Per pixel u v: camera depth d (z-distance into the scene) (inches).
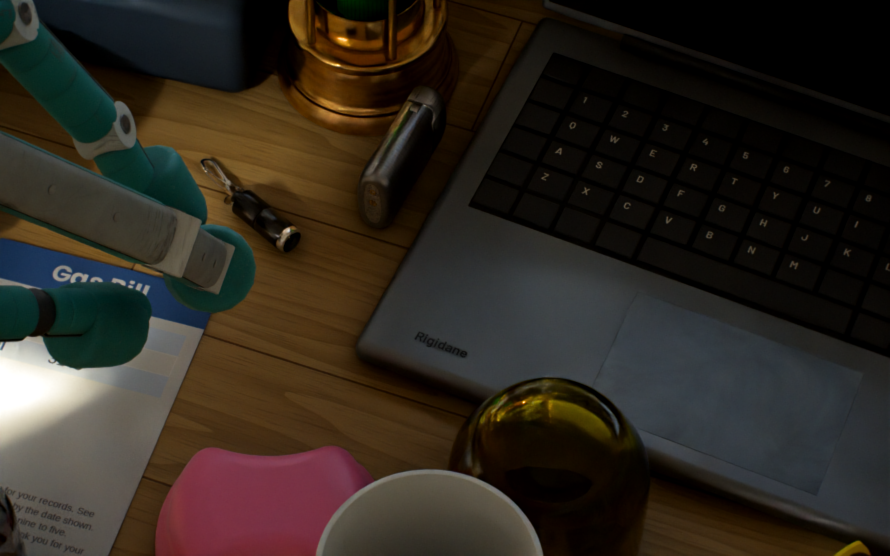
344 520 29.59
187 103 39.58
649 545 34.13
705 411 35.01
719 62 39.18
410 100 37.79
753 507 34.31
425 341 35.78
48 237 37.67
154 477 34.76
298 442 35.20
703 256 36.88
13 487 34.57
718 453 34.53
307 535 32.14
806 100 38.79
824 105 38.71
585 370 35.47
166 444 35.14
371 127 39.01
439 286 36.46
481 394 35.27
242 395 35.74
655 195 37.66
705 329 35.99
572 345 35.77
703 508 34.55
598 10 39.60
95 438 35.16
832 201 37.64
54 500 34.43
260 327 36.57
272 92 39.76
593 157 38.16
